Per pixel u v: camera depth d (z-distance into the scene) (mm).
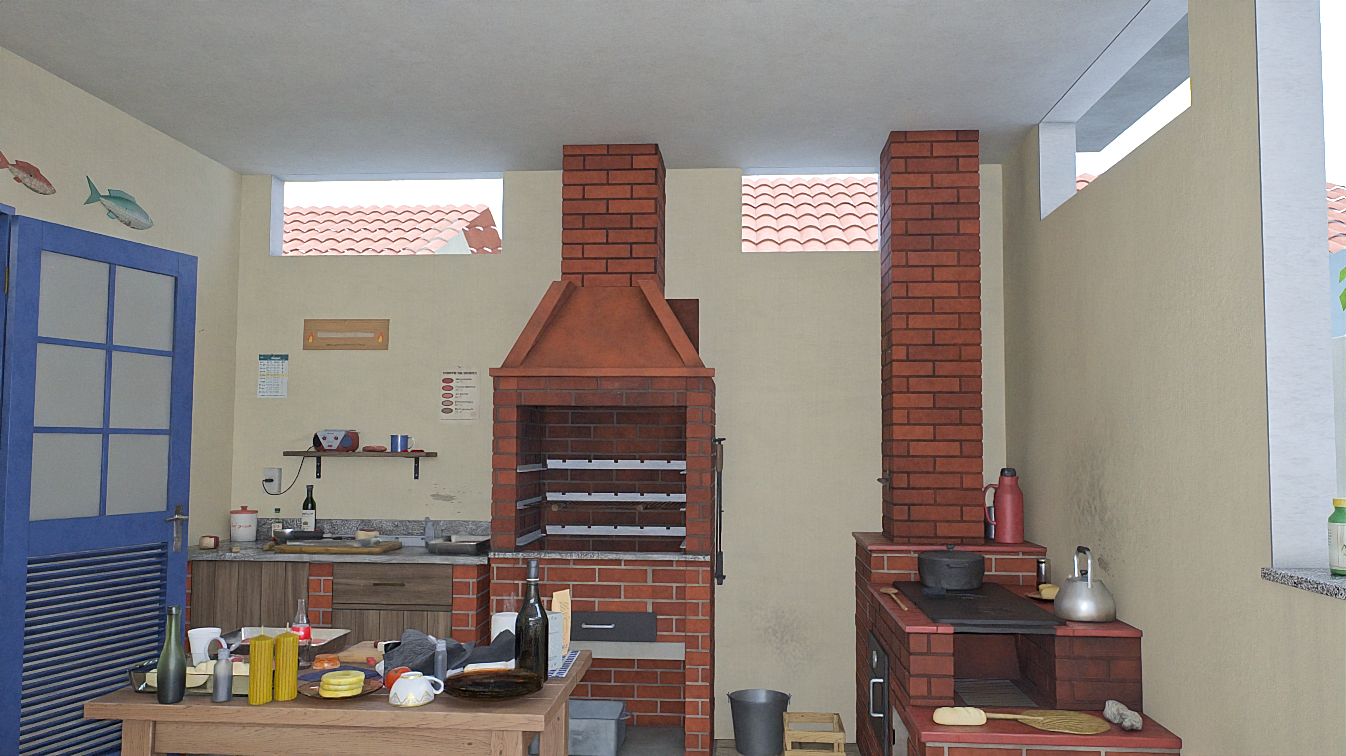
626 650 4096
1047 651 3139
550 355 4237
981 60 3454
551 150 4543
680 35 3259
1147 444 2989
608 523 4653
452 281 4882
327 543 4292
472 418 4828
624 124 4168
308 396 4900
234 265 4925
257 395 4914
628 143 4430
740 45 3338
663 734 4438
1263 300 2326
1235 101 2453
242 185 4993
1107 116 4693
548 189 4874
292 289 4940
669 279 4802
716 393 4752
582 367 4197
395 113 4047
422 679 2285
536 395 4186
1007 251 4606
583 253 4415
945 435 4129
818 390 4717
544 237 4861
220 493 4797
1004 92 3764
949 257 4173
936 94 3790
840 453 4691
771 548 4688
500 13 3101
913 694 3068
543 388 4185
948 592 3696
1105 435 3341
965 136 4197
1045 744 2766
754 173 4906
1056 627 3059
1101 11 3060
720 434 4738
